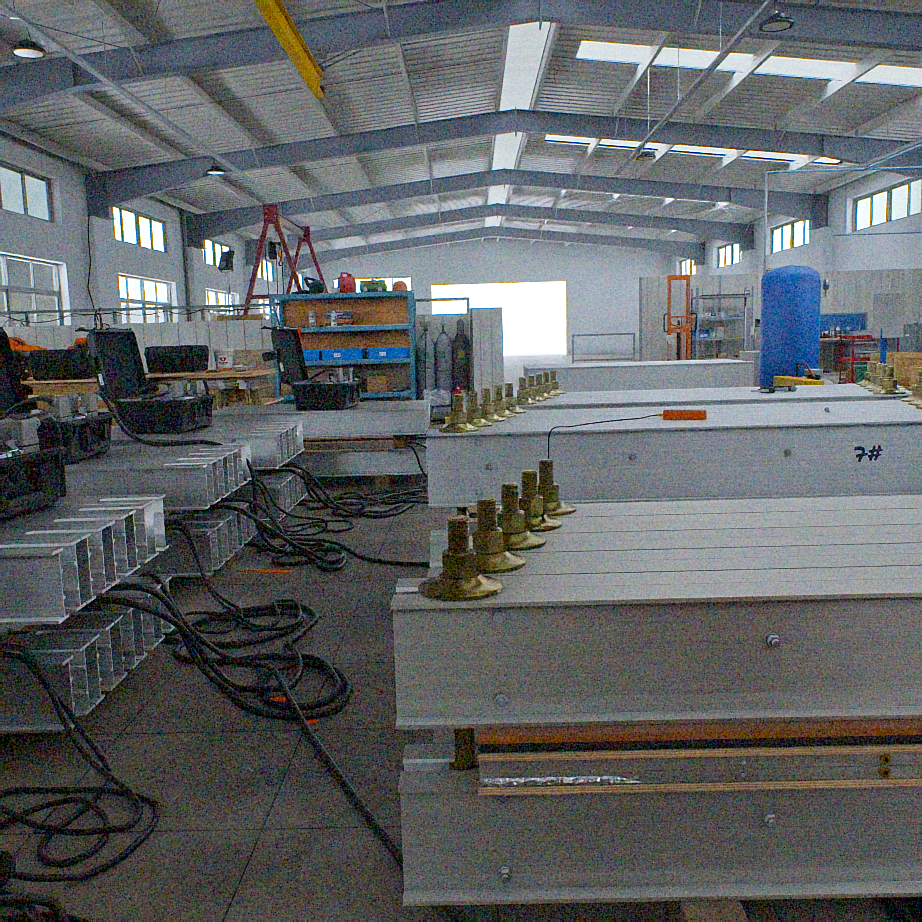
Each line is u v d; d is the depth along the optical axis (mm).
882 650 1484
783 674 1492
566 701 1504
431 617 1488
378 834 1910
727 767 1453
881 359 7486
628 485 3081
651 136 13428
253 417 6359
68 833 1938
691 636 1486
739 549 1748
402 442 6330
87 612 2683
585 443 3063
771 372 8783
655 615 1482
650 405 4160
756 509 2125
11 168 14585
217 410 6683
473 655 1496
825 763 1449
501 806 1531
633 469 3073
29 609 2266
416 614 1488
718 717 1474
